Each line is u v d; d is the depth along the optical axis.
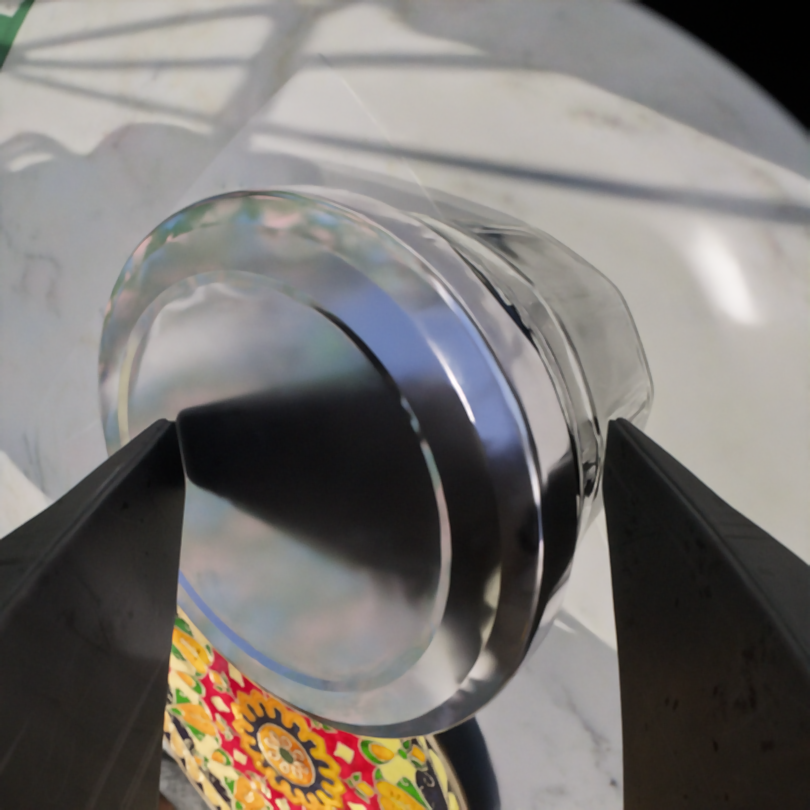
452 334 0.058
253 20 0.114
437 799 0.217
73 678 0.069
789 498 0.104
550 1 0.071
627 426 0.080
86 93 0.166
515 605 0.071
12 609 0.057
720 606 0.056
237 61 0.127
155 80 0.146
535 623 0.072
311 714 0.111
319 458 0.079
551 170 0.101
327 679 0.103
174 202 0.175
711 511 0.060
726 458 0.111
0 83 0.188
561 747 0.186
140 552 0.084
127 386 0.099
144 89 0.151
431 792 0.217
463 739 0.216
